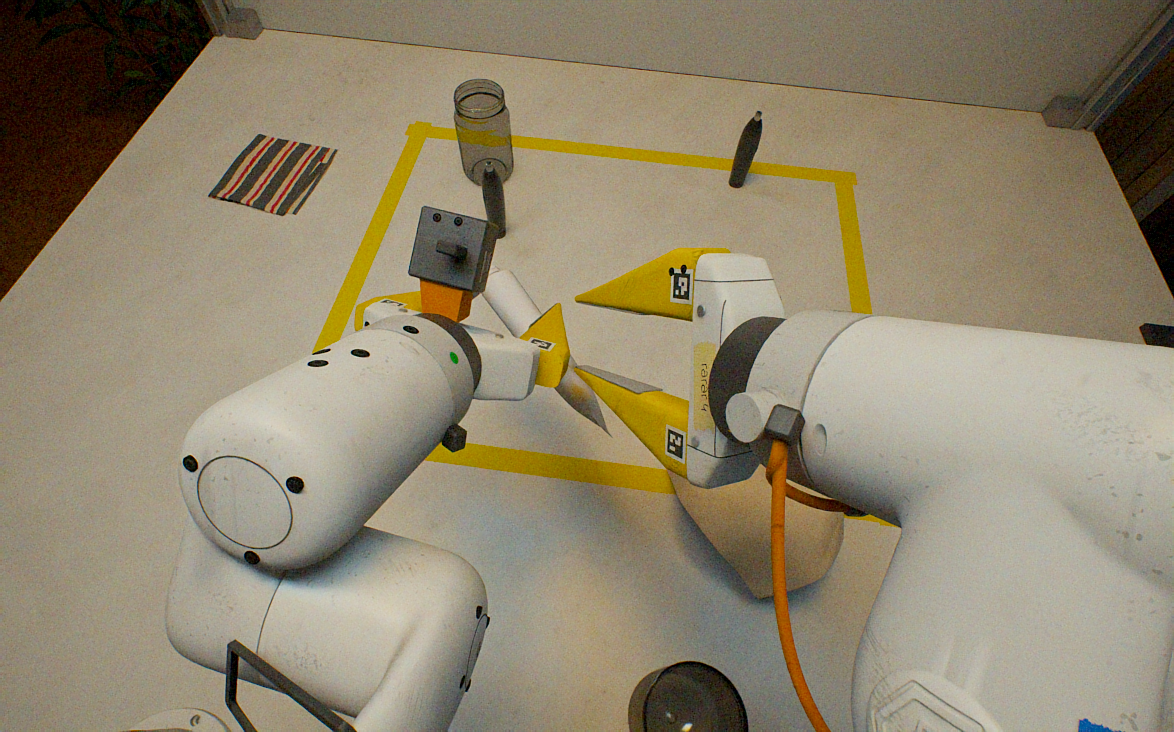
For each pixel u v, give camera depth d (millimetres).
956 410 169
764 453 237
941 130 985
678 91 1021
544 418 693
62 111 2119
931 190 910
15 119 2090
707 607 590
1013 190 915
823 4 917
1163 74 1357
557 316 474
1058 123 990
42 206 1880
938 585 165
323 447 212
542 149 934
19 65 2248
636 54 1028
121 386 700
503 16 1003
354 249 818
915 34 936
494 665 559
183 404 690
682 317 310
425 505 636
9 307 753
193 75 1008
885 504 193
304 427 211
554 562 609
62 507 624
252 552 222
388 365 268
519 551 613
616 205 875
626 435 684
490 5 990
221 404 216
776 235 853
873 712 172
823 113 1000
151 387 700
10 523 614
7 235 1814
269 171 887
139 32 2379
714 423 281
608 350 744
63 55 2288
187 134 931
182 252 807
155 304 762
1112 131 1480
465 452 668
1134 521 134
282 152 909
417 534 620
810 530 537
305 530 214
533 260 816
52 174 1956
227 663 231
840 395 201
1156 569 134
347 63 1037
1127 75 907
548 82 1024
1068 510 144
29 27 2377
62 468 646
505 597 590
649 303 334
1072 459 144
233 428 208
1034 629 145
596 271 809
